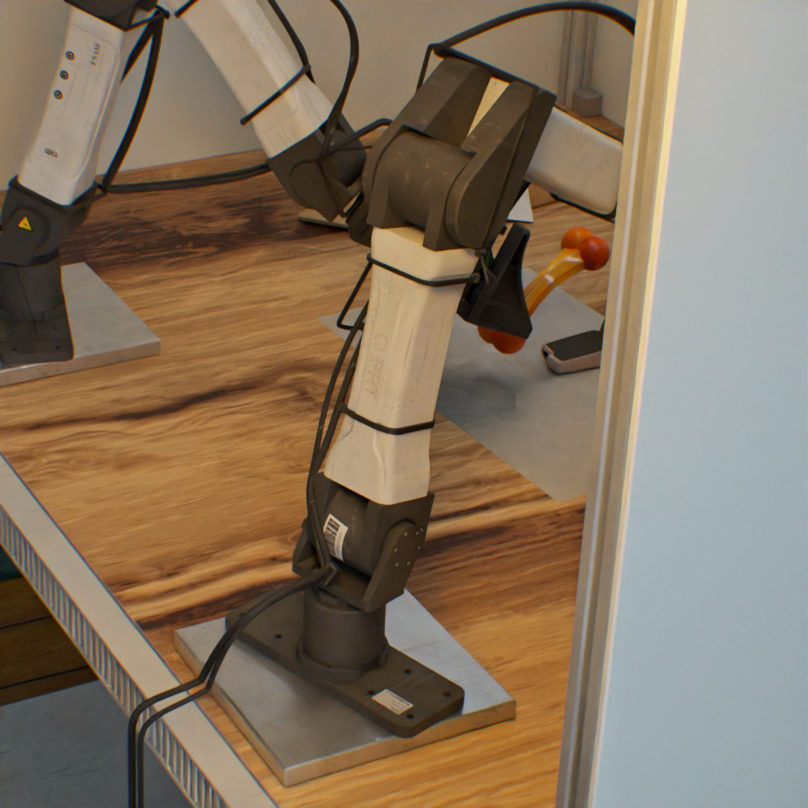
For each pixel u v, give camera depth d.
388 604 1.804
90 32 2.024
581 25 2.793
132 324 2.216
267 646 1.727
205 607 1.817
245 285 2.347
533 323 2.303
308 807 1.601
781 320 1.114
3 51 2.456
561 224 2.528
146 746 2.780
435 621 1.786
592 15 2.795
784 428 1.150
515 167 1.587
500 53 2.788
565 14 2.808
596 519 1.148
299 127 1.998
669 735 1.213
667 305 1.071
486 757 1.663
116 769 2.737
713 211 1.059
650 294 1.064
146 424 2.077
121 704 1.769
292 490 1.986
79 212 2.160
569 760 1.221
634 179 1.059
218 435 2.066
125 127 2.572
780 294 1.106
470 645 1.789
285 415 2.105
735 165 1.053
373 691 1.683
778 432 1.149
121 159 2.147
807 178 1.080
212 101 2.614
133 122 2.129
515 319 2.117
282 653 1.719
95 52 2.036
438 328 1.624
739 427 1.133
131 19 2.011
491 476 2.026
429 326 1.614
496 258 2.075
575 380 2.197
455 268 1.599
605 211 1.734
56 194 2.109
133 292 2.319
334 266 2.399
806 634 1.233
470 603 1.842
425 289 1.592
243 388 2.148
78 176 2.106
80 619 1.824
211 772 1.635
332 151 1.996
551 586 1.871
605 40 2.795
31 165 2.108
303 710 1.673
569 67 2.823
